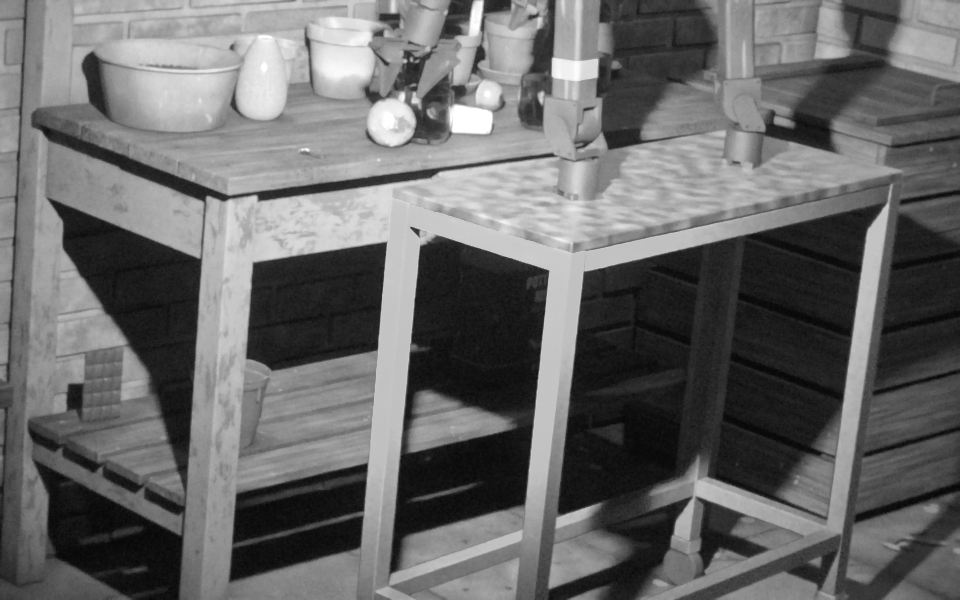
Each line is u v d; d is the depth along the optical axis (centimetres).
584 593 454.6
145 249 443.6
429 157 405.2
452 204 372.8
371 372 466.5
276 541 464.8
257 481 408.6
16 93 416.4
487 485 502.6
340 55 434.3
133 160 398.9
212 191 383.6
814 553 431.2
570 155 379.5
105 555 451.2
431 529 477.7
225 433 392.5
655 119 446.0
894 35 544.0
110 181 403.8
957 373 536.2
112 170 403.0
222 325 386.4
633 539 482.0
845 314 484.0
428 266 493.3
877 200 418.2
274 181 383.7
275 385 453.6
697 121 449.1
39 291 421.0
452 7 480.9
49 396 428.1
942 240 493.4
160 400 440.2
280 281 468.4
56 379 437.5
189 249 391.7
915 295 491.9
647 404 522.8
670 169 407.5
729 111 409.9
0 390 389.8
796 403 495.1
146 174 397.0
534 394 462.2
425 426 439.9
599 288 531.5
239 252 385.0
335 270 477.4
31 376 424.4
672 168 408.4
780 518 444.5
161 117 400.6
